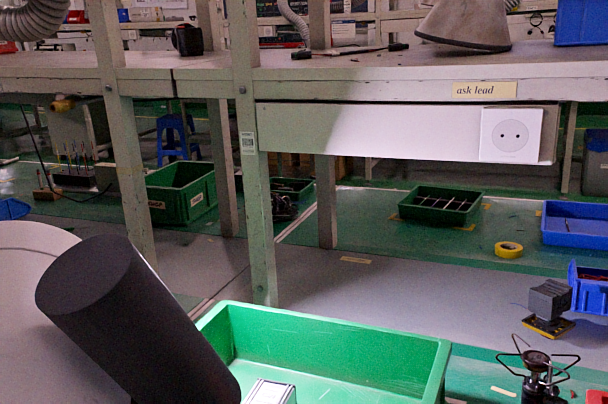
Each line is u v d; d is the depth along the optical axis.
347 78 0.940
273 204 1.674
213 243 1.567
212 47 1.435
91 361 0.212
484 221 1.614
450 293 1.236
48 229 0.235
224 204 1.577
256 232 1.111
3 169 2.452
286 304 1.225
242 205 1.854
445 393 0.929
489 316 1.143
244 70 1.008
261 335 0.992
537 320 1.070
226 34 4.978
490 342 1.059
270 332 0.982
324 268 1.381
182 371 0.210
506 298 1.206
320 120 0.981
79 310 0.176
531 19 6.511
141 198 1.222
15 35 1.449
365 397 0.916
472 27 0.963
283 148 1.027
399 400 0.905
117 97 1.137
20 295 0.204
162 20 5.391
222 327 0.990
